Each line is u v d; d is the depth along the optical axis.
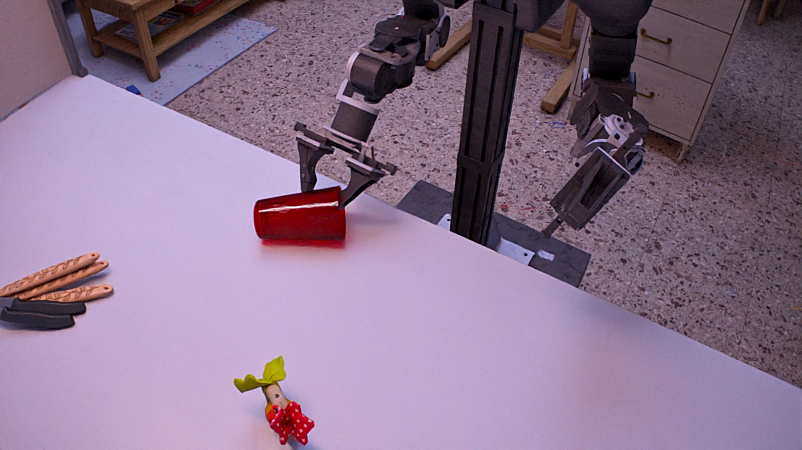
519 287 0.823
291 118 2.386
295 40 2.814
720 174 2.223
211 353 0.741
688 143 2.160
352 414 0.691
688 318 1.753
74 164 0.985
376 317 0.786
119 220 0.895
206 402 0.694
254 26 2.904
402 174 2.169
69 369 0.713
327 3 3.089
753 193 2.153
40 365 0.714
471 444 0.667
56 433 0.651
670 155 2.290
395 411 0.695
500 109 0.912
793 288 1.832
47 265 0.829
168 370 0.721
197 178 0.962
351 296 0.809
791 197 2.145
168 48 2.572
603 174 0.595
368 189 2.113
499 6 0.790
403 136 2.316
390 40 0.830
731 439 0.661
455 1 0.791
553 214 2.048
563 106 2.485
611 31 0.742
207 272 0.830
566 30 2.554
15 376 0.700
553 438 0.671
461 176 1.043
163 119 1.071
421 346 0.757
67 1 3.198
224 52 2.732
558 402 0.703
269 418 0.642
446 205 1.399
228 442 0.660
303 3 3.090
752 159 2.297
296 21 2.948
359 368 0.734
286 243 0.870
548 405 0.701
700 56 1.919
